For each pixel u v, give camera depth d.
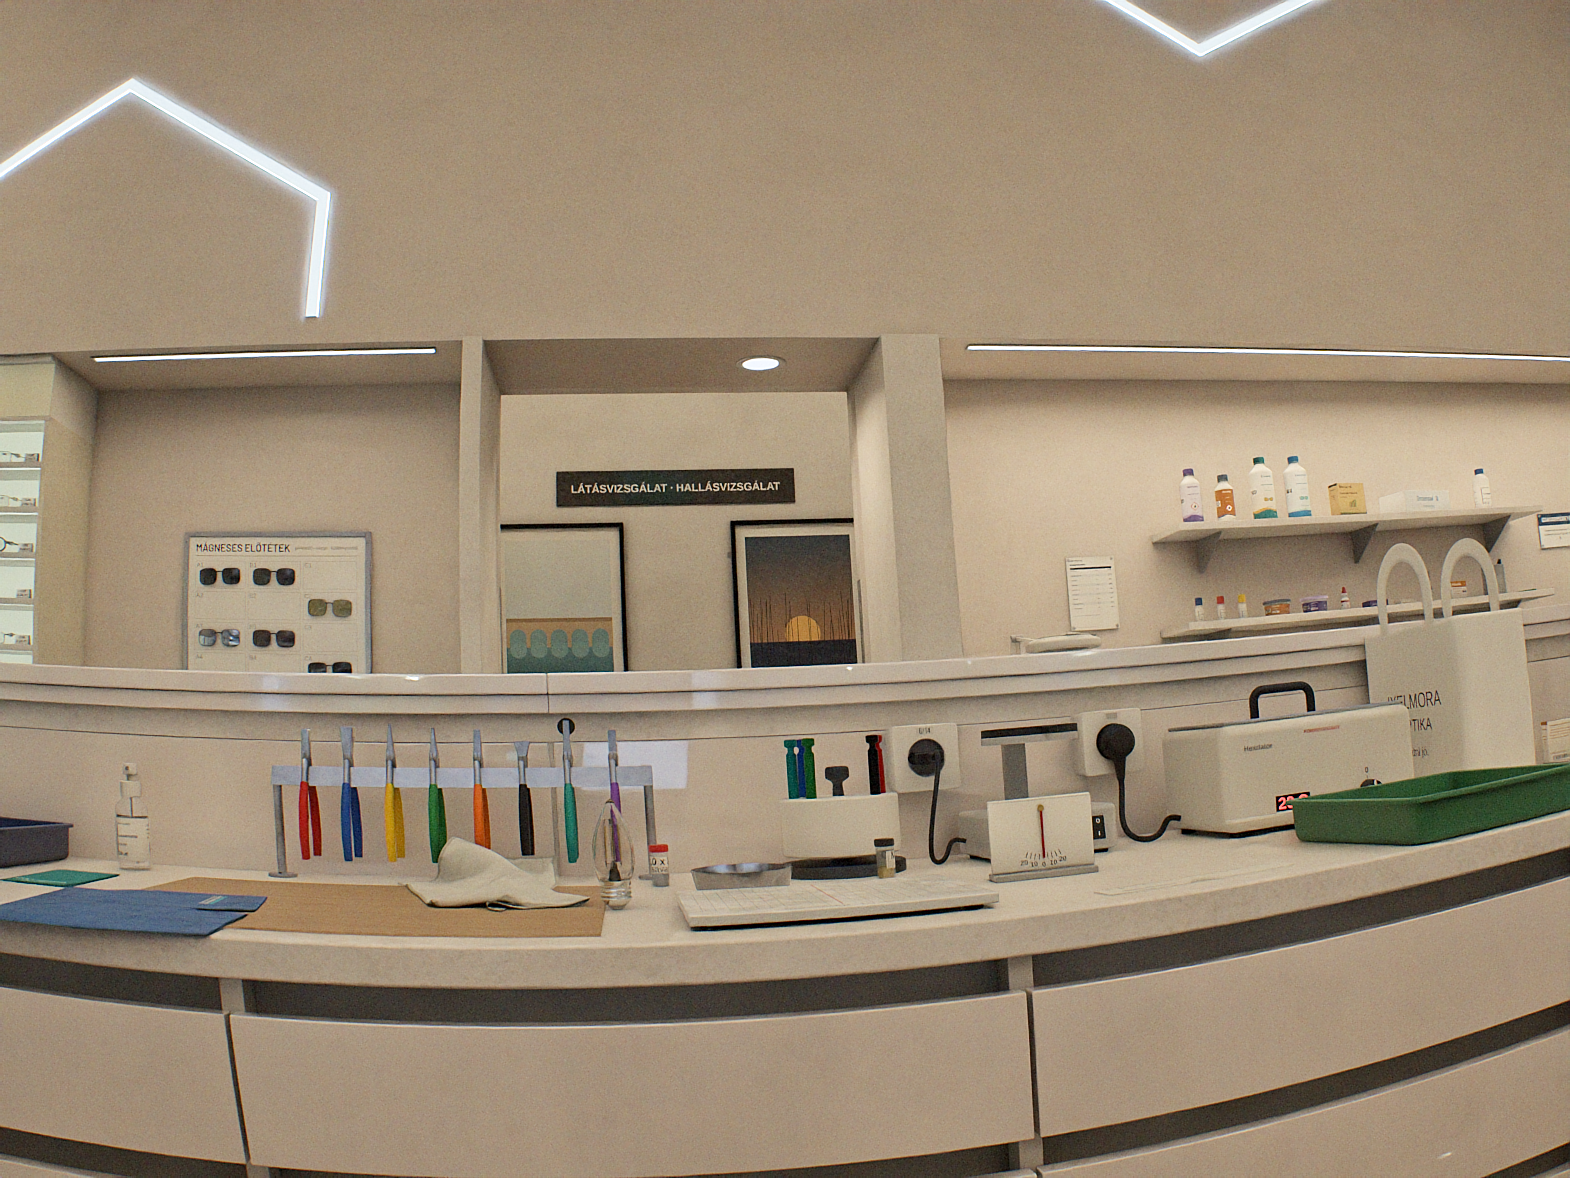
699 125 3.295
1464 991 0.864
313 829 1.155
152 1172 0.668
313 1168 0.666
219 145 2.996
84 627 2.940
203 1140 0.652
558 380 3.403
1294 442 3.852
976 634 3.489
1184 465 3.750
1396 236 3.697
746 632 4.634
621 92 3.273
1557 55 4.112
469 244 3.082
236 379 3.141
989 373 3.627
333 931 0.749
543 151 3.186
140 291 2.857
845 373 3.535
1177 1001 0.819
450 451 3.307
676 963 0.760
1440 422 3.998
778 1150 0.739
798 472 4.840
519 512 4.576
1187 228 3.530
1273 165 3.657
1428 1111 0.833
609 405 4.749
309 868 1.172
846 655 4.691
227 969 0.691
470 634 2.822
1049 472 3.653
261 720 1.200
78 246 2.841
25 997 0.644
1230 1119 0.847
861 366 3.481
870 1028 0.774
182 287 2.886
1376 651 1.438
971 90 3.495
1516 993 0.873
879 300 3.275
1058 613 3.553
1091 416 3.725
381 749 1.223
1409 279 3.666
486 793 1.204
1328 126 3.746
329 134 3.071
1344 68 3.828
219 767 1.176
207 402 3.182
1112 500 3.673
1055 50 3.592
